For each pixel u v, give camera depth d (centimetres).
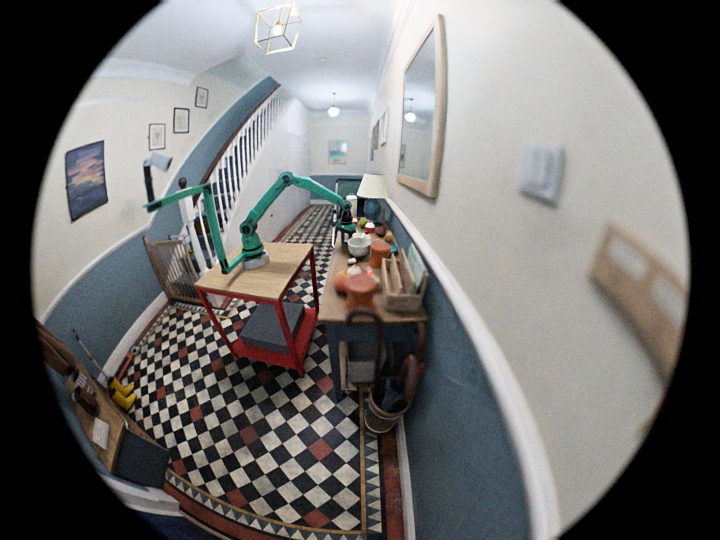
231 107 211.3
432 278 65.9
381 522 36.0
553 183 15.6
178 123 118.2
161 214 138.5
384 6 50.8
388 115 148.7
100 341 45.6
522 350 22.5
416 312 64.2
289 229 363.6
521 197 23.7
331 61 159.3
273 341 110.9
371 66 174.6
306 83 227.8
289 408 94.3
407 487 48.8
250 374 110.0
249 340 111.9
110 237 67.1
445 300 54.7
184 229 182.7
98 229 49.8
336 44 117.6
